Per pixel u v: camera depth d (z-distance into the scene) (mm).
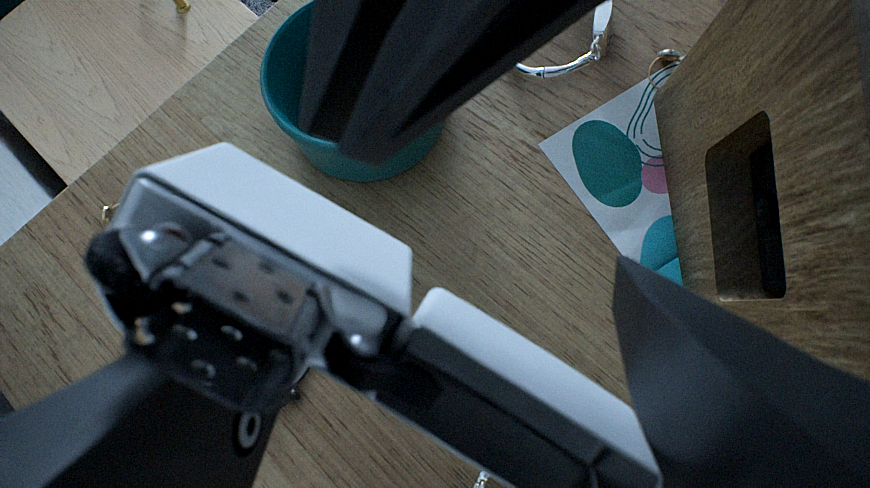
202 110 362
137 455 63
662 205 316
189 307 74
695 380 72
